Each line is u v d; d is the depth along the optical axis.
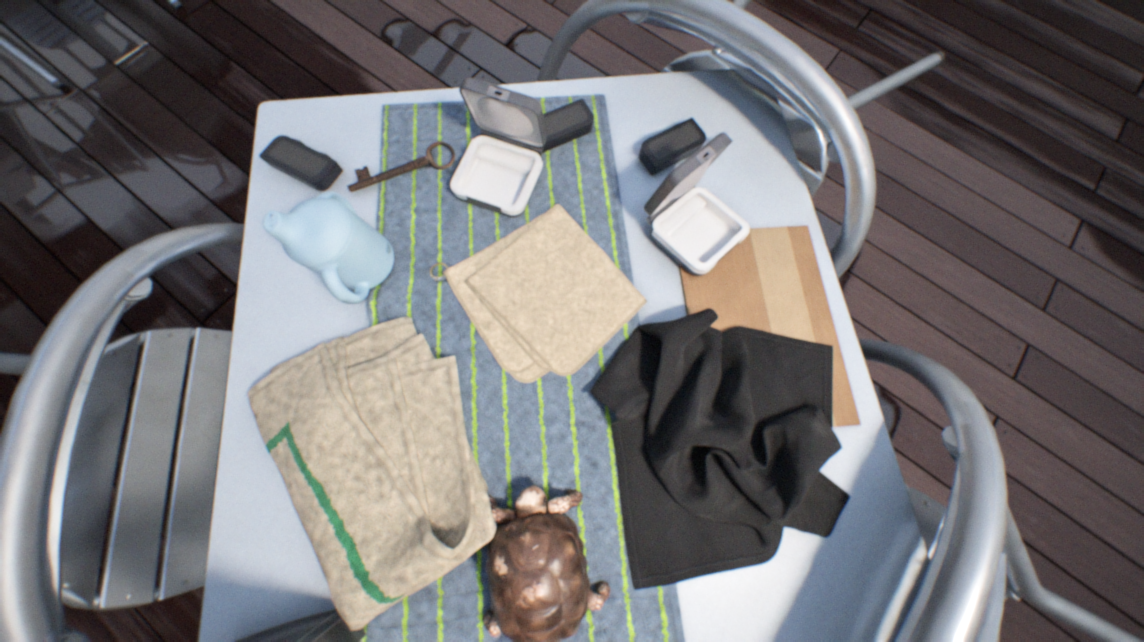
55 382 0.313
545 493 0.398
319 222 0.362
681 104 0.544
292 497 0.376
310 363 0.413
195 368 0.662
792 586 0.386
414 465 0.379
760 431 0.420
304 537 0.384
